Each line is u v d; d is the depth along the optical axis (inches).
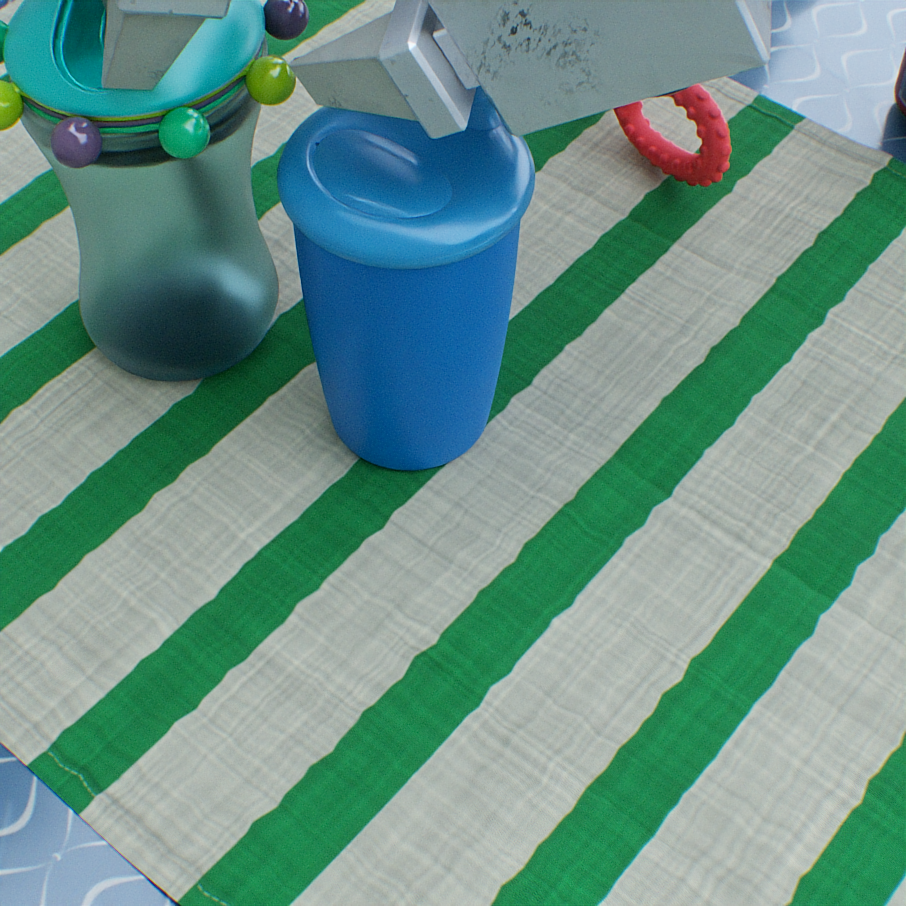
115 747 18.22
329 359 19.25
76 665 18.92
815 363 22.23
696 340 22.36
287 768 17.99
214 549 20.04
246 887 17.06
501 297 18.56
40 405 21.52
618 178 24.66
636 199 24.35
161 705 18.59
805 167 24.96
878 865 17.35
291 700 18.67
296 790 17.78
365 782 17.96
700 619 19.47
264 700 18.66
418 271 17.24
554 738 18.37
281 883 17.14
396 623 19.30
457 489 20.71
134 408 21.52
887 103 26.19
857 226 23.99
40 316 22.63
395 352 18.42
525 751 18.25
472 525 20.32
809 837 17.58
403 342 18.25
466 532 20.25
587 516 20.34
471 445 20.97
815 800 17.88
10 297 22.88
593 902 17.08
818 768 18.15
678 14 14.19
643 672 18.98
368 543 20.15
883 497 20.72
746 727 18.50
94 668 18.90
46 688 18.70
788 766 18.17
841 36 27.40
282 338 22.38
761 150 25.21
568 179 24.64
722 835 17.60
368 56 15.25
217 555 19.98
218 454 21.04
